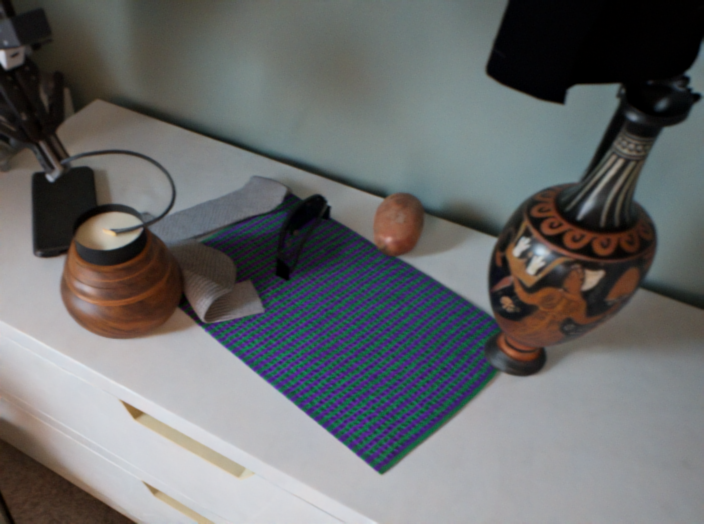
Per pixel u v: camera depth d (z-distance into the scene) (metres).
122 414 0.796
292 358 0.748
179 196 0.936
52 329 0.789
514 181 0.843
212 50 0.959
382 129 0.896
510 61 0.336
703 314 0.772
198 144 1.011
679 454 0.661
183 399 0.721
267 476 0.688
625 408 0.696
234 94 0.993
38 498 1.302
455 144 0.852
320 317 0.784
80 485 1.157
